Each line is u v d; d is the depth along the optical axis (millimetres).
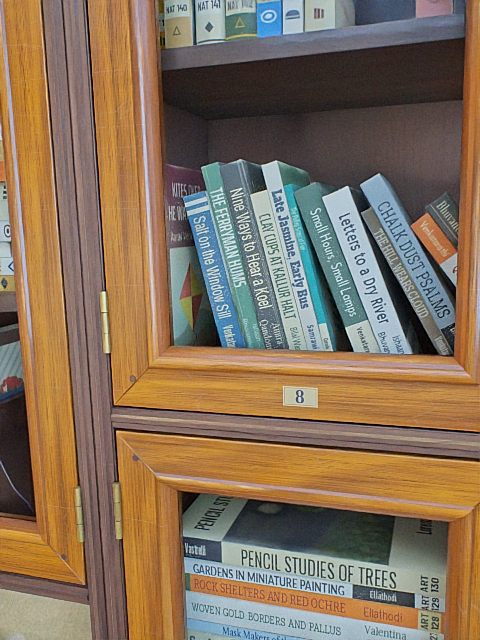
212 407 469
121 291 475
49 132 470
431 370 414
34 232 489
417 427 430
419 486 431
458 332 408
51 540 539
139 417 489
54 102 463
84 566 535
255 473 468
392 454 434
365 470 441
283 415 453
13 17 462
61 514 531
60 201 476
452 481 423
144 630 526
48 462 525
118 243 468
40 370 511
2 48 467
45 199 481
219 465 476
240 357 456
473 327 399
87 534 525
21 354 519
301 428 450
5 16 464
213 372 464
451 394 413
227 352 461
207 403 470
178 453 485
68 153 467
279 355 448
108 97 450
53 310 497
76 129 461
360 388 431
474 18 371
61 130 463
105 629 537
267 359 450
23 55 465
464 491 422
